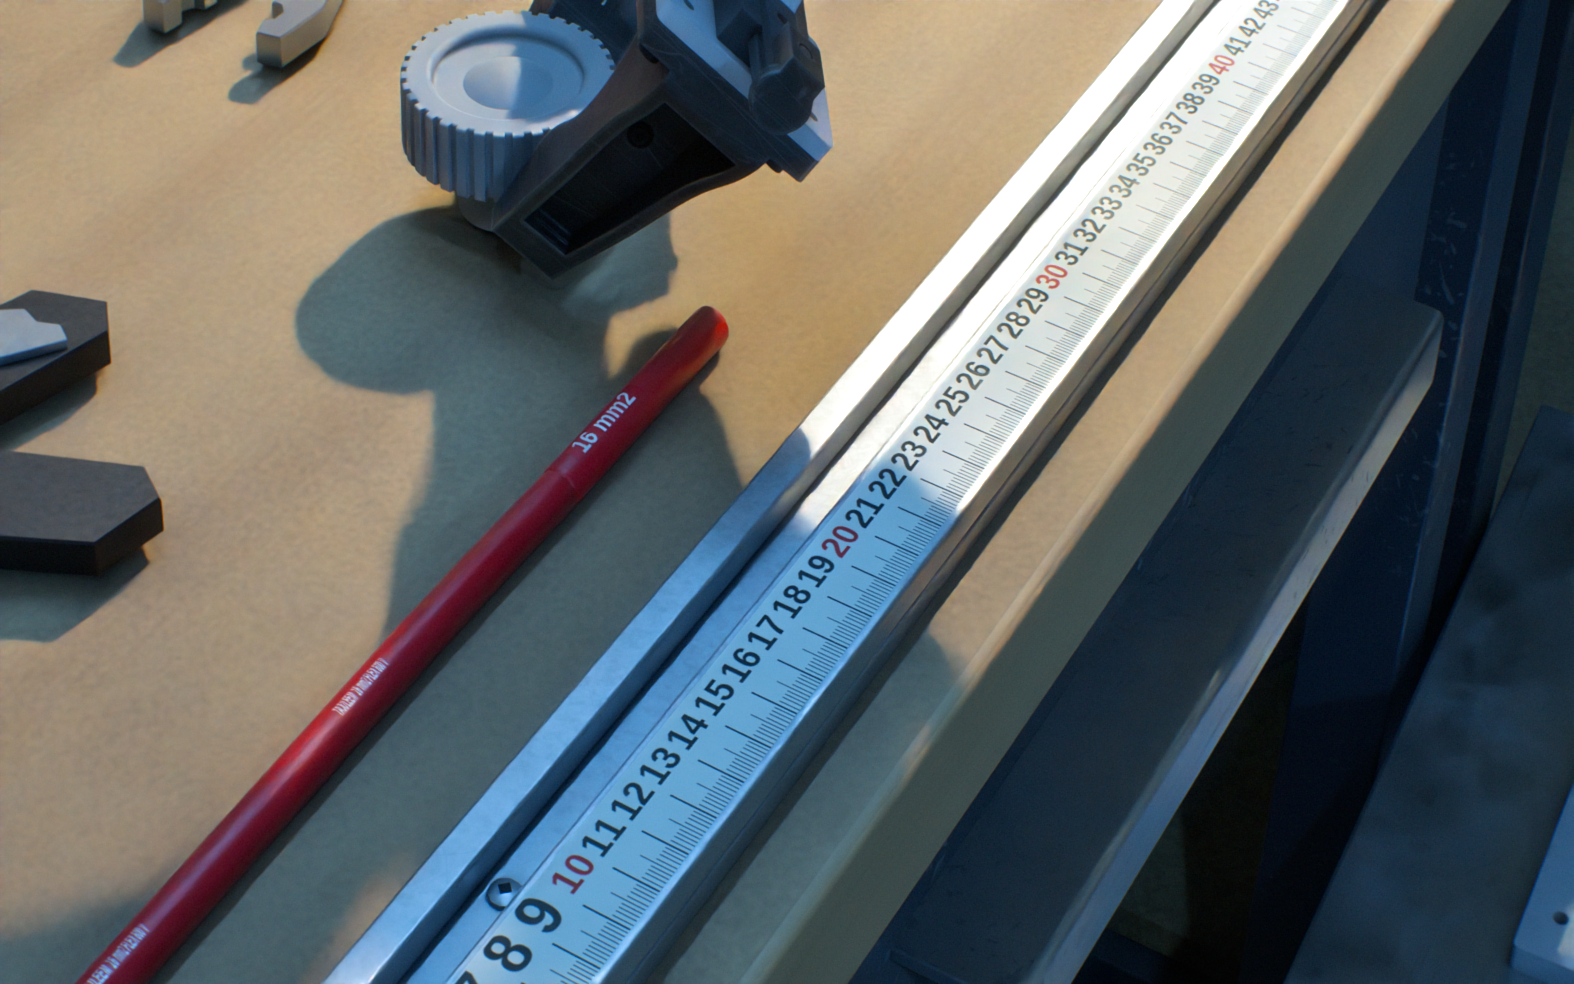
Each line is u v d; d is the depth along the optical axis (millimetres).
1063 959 717
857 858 565
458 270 689
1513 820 1203
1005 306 665
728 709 568
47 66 745
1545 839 1196
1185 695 773
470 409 652
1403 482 1216
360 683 574
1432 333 895
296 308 676
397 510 626
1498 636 1285
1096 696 771
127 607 601
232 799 563
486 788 569
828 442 629
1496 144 1120
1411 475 1212
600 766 566
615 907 530
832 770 577
